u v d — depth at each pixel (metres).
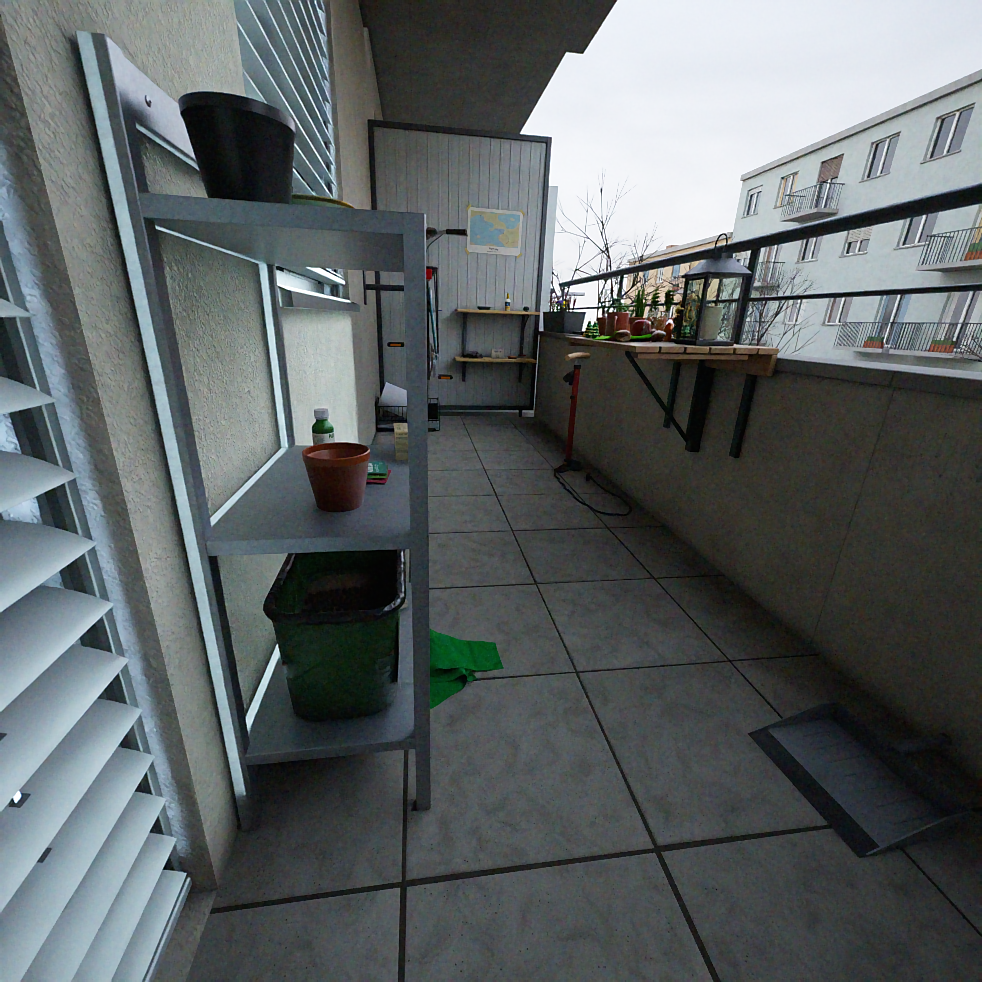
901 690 1.027
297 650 0.716
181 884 0.620
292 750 0.728
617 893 0.705
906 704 1.018
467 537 1.822
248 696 0.820
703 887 0.717
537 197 3.564
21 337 0.411
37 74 0.386
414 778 0.866
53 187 0.399
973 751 0.899
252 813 0.757
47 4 0.400
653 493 2.076
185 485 0.567
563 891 0.705
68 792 0.439
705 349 1.295
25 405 0.387
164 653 0.554
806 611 1.270
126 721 0.518
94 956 0.490
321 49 1.789
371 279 3.300
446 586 1.484
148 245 0.482
